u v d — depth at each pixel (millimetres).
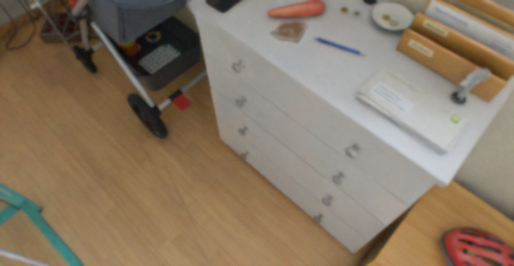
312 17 946
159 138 1718
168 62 1744
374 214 1025
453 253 1013
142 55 1798
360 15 948
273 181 1491
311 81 828
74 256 1292
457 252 1003
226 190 1577
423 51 828
